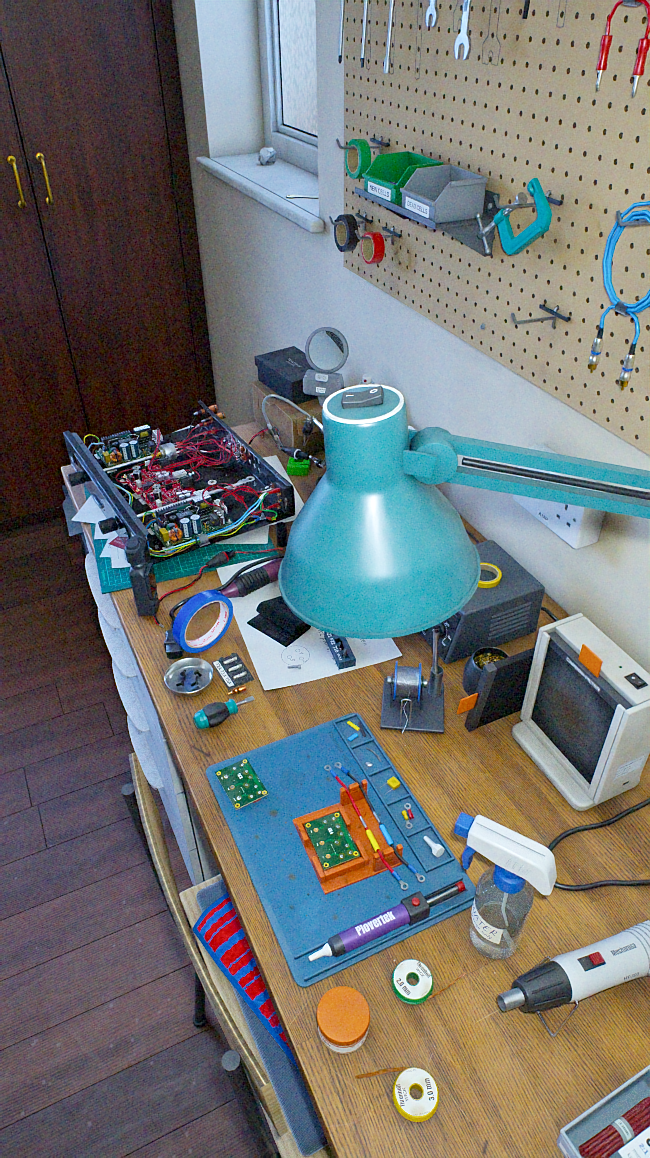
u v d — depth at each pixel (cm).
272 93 201.3
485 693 95.4
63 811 179.6
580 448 106.6
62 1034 142.2
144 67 207.7
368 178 114.8
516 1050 72.0
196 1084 135.4
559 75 88.5
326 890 84.0
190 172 227.6
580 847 88.1
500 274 108.1
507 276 106.9
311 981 76.9
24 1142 129.2
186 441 159.2
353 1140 66.8
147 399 262.7
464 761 97.8
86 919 159.2
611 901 83.1
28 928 158.0
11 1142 129.2
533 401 113.0
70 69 201.0
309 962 78.4
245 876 86.2
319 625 53.1
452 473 50.6
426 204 103.8
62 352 241.6
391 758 98.4
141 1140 129.1
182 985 148.6
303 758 98.3
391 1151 66.1
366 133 129.6
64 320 236.4
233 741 101.1
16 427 249.0
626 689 83.0
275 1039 97.9
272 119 204.9
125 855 170.5
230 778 94.6
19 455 254.8
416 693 100.9
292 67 191.5
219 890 114.0
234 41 195.8
